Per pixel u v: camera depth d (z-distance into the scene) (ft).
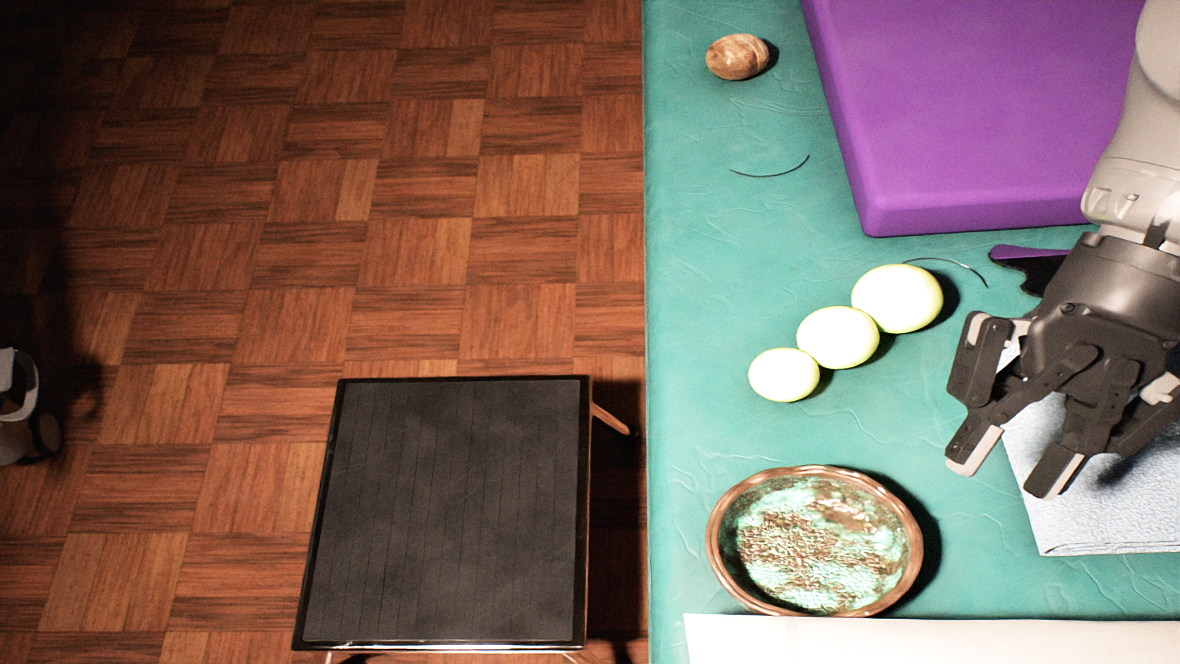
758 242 3.117
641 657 4.457
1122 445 2.115
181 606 4.696
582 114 6.232
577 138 6.128
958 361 2.080
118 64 6.707
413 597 3.885
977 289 2.980
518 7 6.792
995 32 3.275
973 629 2.217
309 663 4.523
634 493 4.873
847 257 3.066
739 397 2.836
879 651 2.162
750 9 3.683
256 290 5.648
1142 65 1.845
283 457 5.081
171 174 6.153
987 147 3.018
